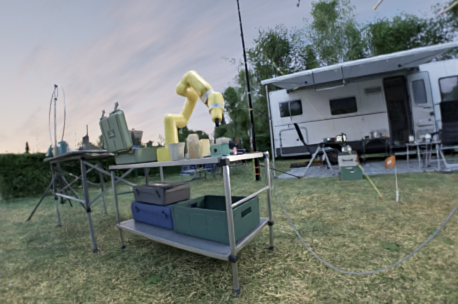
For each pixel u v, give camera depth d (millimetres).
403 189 1955
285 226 1498
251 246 1226
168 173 7297
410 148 5015
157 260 1089
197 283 861
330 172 4195
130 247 1272
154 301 715
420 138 4352
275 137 6748
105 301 714
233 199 1182
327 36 11562
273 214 1843
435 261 705
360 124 5291
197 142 905
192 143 873
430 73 4186
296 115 6324
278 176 4545
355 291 657
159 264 1053
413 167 3288
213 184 4236
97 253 1159
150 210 1178
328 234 1223
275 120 6716
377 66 3820
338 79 5398
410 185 2077
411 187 1995
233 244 759
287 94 6437
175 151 954
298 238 1252
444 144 2783
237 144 6452
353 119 5391
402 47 10289
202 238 948
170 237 985
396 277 673
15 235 1407
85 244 1306
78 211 2340
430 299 522
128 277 910
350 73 4461
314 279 791
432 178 2189
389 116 4875
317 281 764
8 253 1097
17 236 1401
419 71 4327
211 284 848
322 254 995
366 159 6136
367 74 4964
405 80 4516
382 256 846
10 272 870
